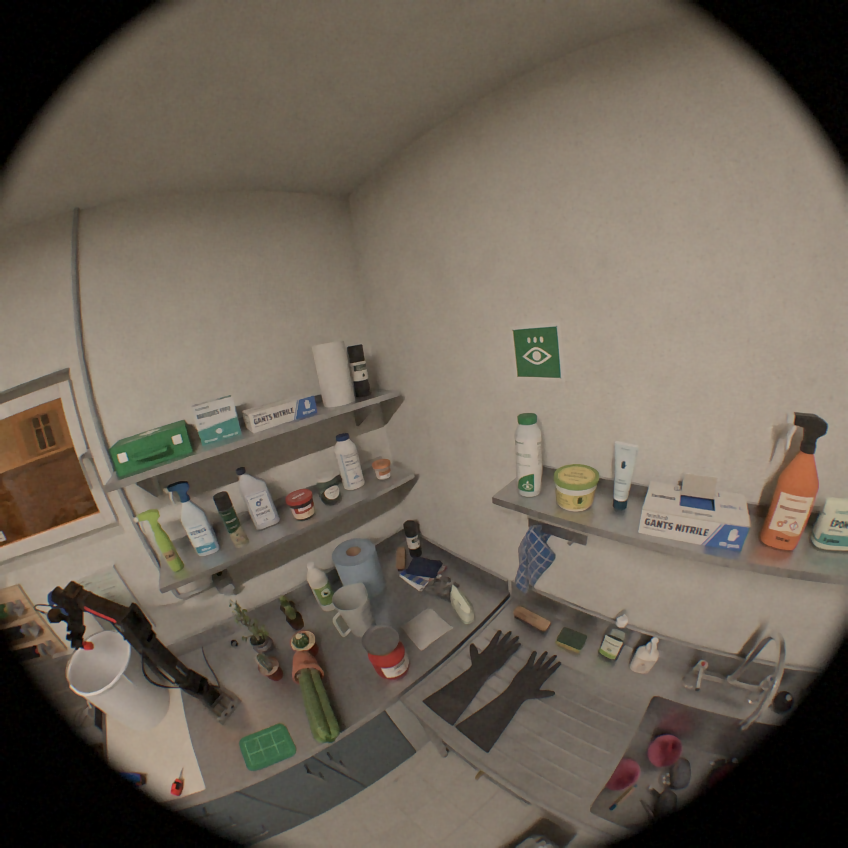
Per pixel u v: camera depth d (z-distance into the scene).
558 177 0.564
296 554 1.146
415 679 0.732
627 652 0.639
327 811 0.517
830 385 0.241
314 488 1.189
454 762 0.810
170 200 0.698
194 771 0.283
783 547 0.274
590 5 0.214
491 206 0.723
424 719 0.580
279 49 0.318
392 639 0.758
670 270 0.461
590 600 0.787
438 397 1.095
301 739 0.498
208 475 0.907
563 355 0.708
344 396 1.050
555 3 0.233
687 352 0.481
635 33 0.247
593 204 0.532
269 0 0.183
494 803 0.553
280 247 1.020
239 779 0.314
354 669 0.781
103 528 0.668
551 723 0.495
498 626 0.904
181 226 0.751
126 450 0.583
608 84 0.370
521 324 0.773
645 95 0.330
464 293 0.884
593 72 0.375
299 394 1.056
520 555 0.927
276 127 0.590
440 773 0.755
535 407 0.809
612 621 0.705
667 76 0.269
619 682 0.549
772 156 0.202
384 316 1.208
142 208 0.635
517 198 0.661
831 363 0.234
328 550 1.251
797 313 0.276
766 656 0.305
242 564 0.983
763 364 0.357
